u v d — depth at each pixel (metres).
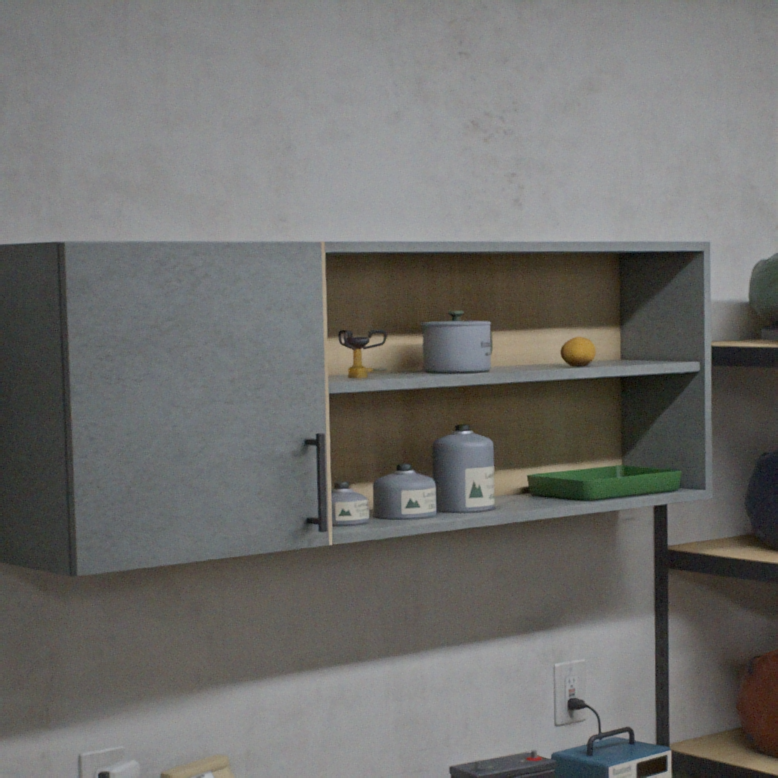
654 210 4.009
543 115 3.798
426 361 3.487
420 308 3.606
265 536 3.113
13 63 3.076
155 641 3.309
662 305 3.845
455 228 3.674
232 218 3.355
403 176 3.587
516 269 3.752
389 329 3.563
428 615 3.690
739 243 4.180
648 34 3.967
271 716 3.472
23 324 2.966
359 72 3.509
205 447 3.031
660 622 4.070
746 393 4.224
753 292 3.976
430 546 3.683
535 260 3.781
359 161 3.521
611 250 3.591
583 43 3.854
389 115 3.558
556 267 3.818
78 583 3.208
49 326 2.904
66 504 2.906
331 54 3.467
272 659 3.466
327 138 3.473
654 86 3.987
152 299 2.954
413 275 3.591
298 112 3.429
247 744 3.443
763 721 3.991
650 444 3.899
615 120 3.923
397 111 3.569
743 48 4.150
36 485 2.974
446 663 3.726
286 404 3.123
